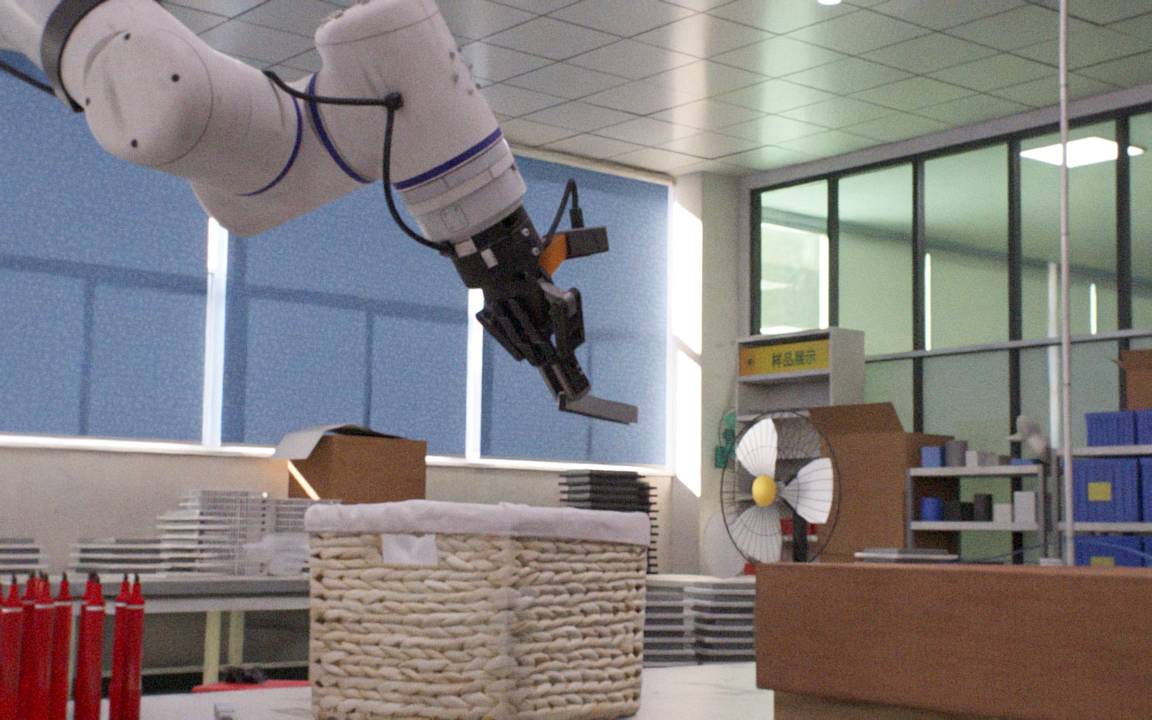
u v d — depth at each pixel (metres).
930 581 1.433
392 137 1.315
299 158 1.324
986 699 1.381
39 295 9.475
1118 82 10.114
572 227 1.434
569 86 10.282
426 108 1.303
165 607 6.742
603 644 1.652
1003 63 9.722
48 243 9.529
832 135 11.430
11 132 9.444
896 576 1.462
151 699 1.847
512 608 1.536
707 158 12.173
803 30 9.120
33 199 9.493
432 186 1.324
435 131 1.308
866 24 9.010
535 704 1.556
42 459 9.479
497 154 1.338
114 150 1.221
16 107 9.473
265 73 1.305
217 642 7.957
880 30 9.112
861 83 10.148
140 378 9.819
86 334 9.631
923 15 8.857
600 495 8.477
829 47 9.425
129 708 1.543
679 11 8.817
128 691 1.544
